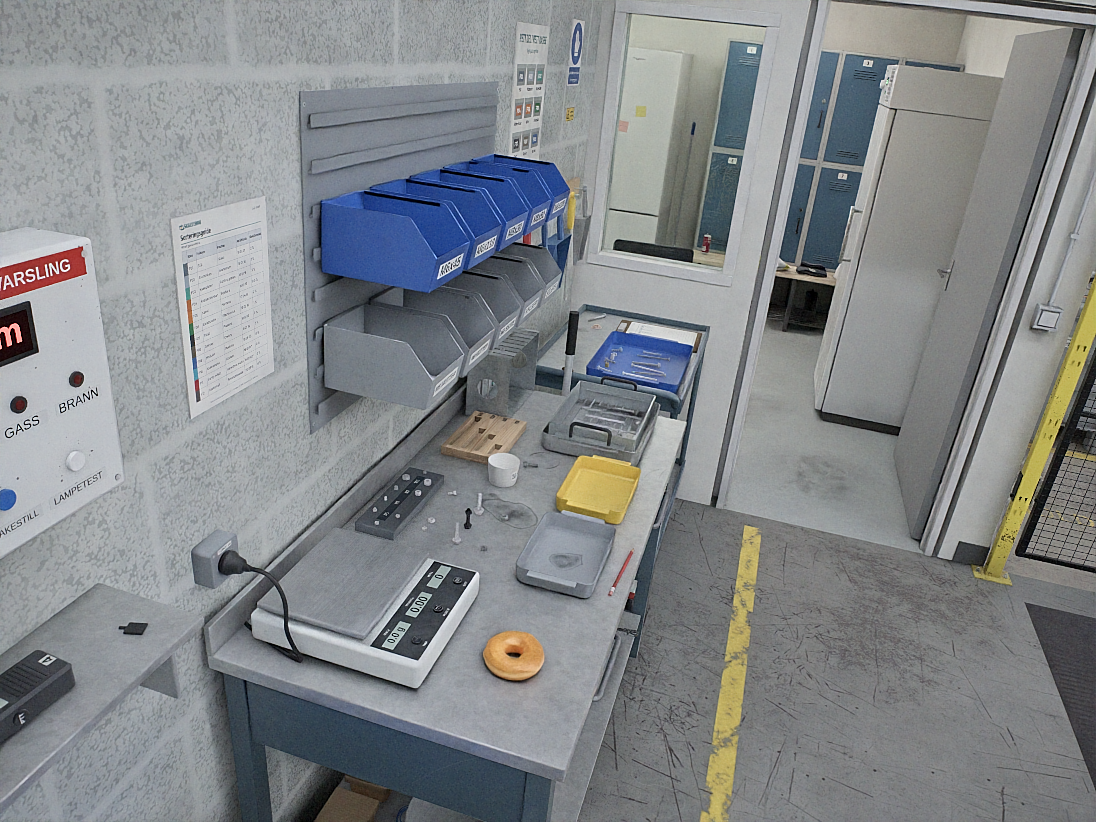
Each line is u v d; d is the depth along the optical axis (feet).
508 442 6.673
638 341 9.426
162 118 3.281
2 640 3.016
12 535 2.627
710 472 11.504
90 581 3.416
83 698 2.871
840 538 11.210
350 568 4.627
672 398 7.869
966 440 10.243
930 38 18.546
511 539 5.533
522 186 6.376
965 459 10.663
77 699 2.863
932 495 11.020
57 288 2.610
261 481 4.572
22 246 2.532
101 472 2.965
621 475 6.430
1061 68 8.718
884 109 13.136
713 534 11.007
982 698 8.500
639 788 7.082
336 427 5.315
